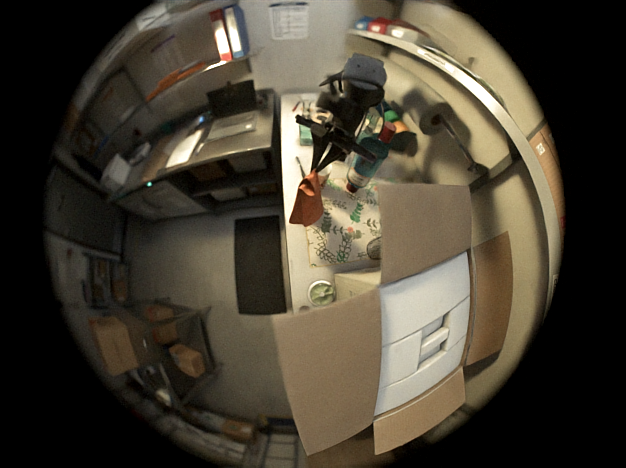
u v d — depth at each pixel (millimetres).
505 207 162
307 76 728
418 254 180
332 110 148
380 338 145
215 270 1295
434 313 163
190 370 559
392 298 181
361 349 129
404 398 92
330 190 566
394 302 179
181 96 611
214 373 715
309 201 350
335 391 94
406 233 178
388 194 177
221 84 661
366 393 100
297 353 105
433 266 183
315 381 96
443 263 195
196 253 1345
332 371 107
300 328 117
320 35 419
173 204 1110
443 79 243
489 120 138
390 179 590
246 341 1061
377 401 103
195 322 890
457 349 115
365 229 515
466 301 158
